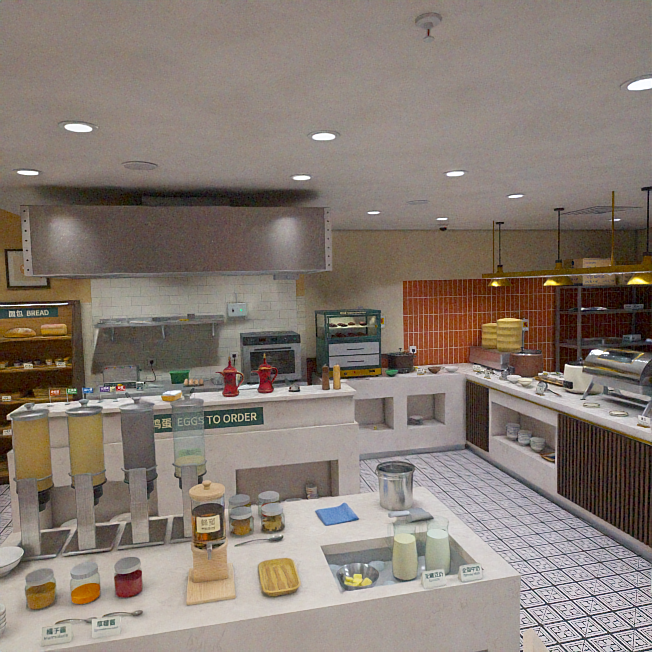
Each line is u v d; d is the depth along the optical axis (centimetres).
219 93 175.9
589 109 201.7
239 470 369.3
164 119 201.0
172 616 153.8
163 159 261.9
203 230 331.9
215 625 149.9
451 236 635.1
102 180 306.7
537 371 532.7
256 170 291.9
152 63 151.2
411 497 224.9
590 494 384.8
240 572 177.1
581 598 300.9
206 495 165.3
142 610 157.1
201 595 161.8
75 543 197.1
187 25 130.1
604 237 682.3
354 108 194.3
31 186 317.9
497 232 648.2
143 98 178.5
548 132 231.6
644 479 336.1
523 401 467.3
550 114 206.7
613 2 124.0
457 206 446.8
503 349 584.5
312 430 352.1
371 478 499.2
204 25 130.3
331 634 157.9
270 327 593.8
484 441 536.2
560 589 310.4
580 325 629.4
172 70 156.5
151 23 128.6
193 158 261.6
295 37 137.9
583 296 681.1
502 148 257.5
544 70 163.4
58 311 542.4
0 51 140.9
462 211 478.4
